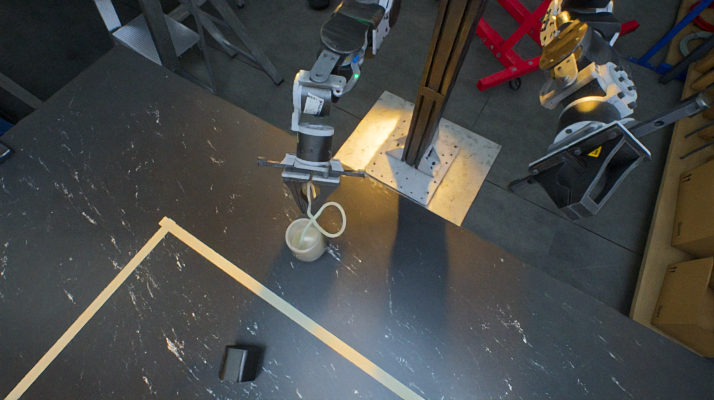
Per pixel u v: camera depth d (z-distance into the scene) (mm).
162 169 642
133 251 573
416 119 744
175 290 543
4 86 1164
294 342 507
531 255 1292
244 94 1661
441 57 549
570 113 319
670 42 1739
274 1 1965
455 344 503
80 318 526
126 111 704
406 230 582
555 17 445
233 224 591
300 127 435
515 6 1724
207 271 556
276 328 516
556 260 1282
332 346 504
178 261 564
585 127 285
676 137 1330
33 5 1978
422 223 587
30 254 573
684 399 469
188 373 491
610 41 413
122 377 490
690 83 1449
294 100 413
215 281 549
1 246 580
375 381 484
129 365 497
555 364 490
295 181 474
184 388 483
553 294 533
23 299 540
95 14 1936
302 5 1946
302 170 471
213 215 599
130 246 576
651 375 482
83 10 1953
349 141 973
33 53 1805
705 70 1455
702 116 1370
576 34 377
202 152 658
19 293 545
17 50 1816
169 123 689
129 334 515
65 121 695
